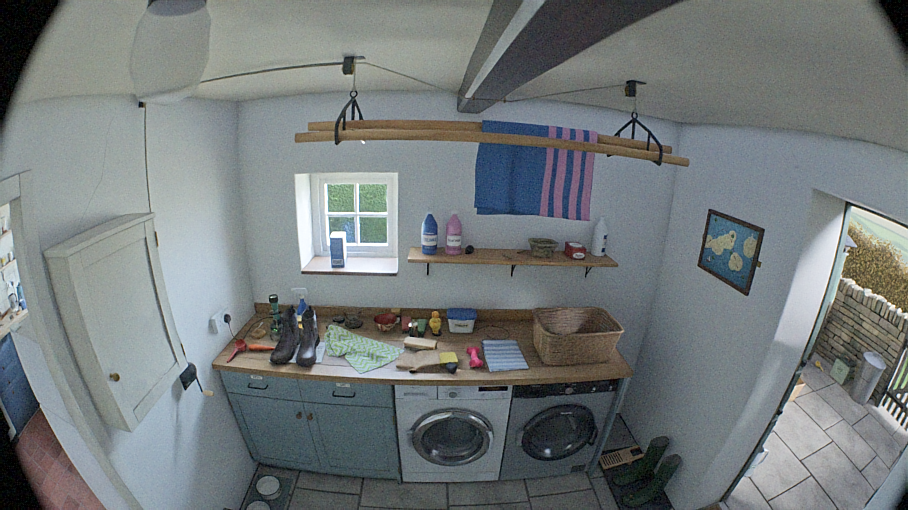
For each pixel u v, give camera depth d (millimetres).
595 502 1905
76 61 352
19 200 402
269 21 571
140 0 284
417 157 1946
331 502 1818
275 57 882
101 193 810
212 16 464
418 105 1848
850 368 2527
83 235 687
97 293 701
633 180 2074
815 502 1414
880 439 1613
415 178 1984
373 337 2018
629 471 2037
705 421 1675
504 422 1902
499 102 1873
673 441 1944
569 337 1762
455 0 550
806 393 2644
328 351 1835
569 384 1841
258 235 2011
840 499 1304
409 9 597
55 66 294
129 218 885
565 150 1084
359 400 1747
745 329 1460
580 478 2103
